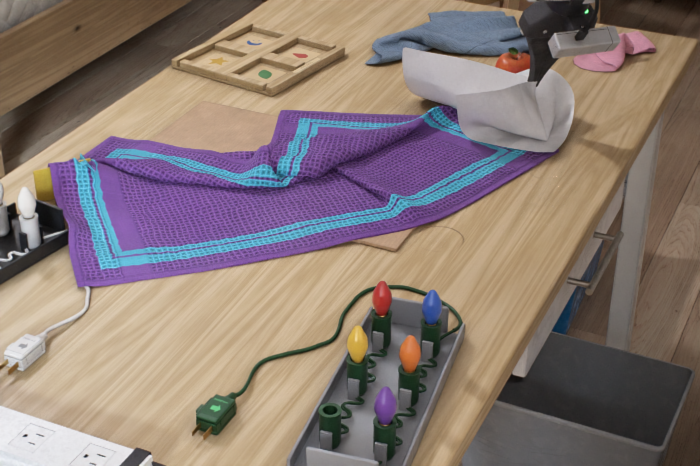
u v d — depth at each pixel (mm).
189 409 1266
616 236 1707
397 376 1307
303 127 1811
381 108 1886
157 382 1303
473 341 1370
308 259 1514
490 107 1739
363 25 2179
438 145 1768
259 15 2216
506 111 1744
